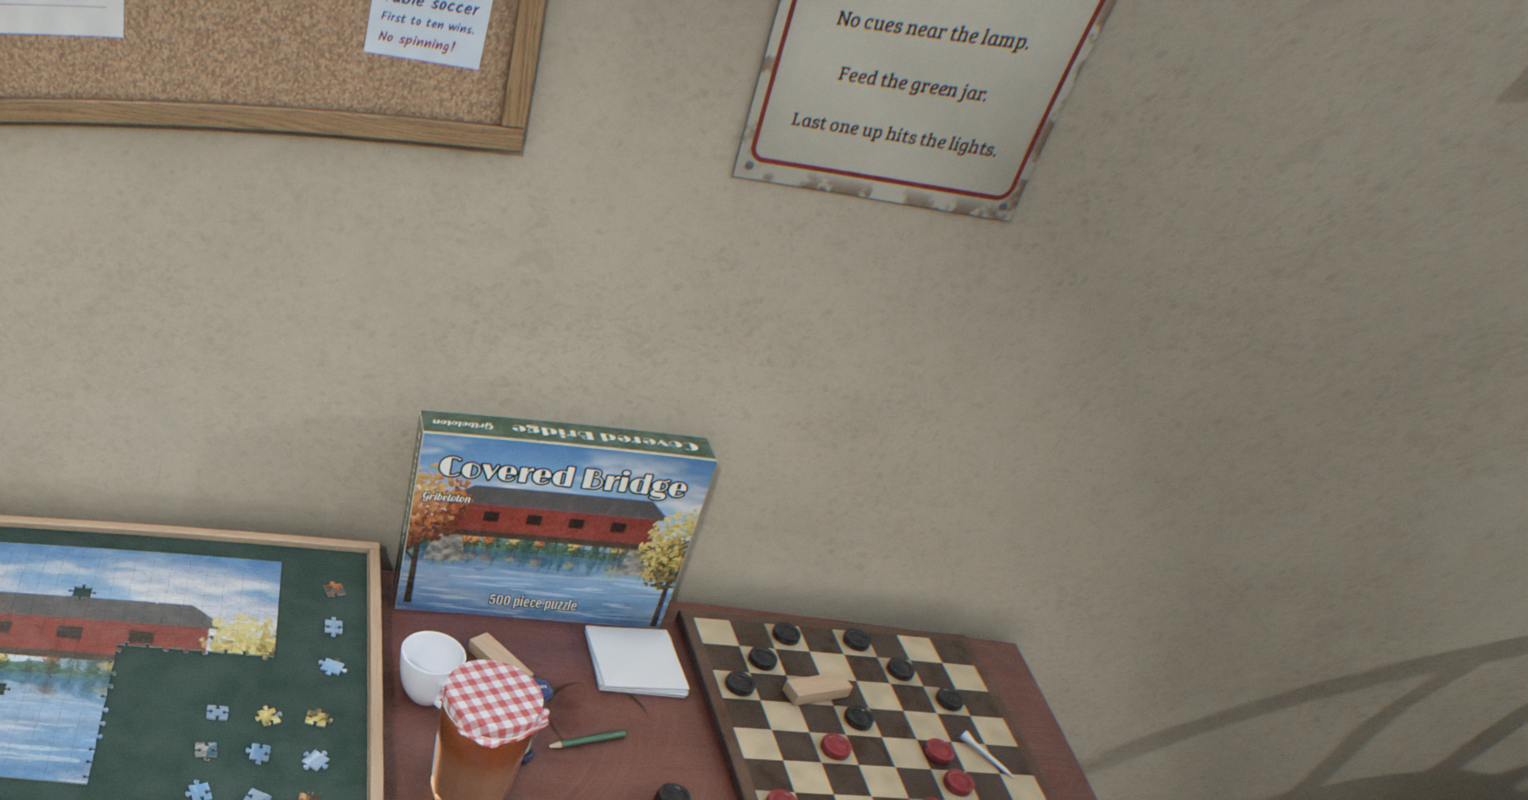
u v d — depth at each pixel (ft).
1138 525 3.799
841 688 3.845
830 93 2.950
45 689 3.705
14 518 4.290
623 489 3.769
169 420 4.076
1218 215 3.011
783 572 4.206
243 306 3.728
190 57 3.116
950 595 4.160
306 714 3.650
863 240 3.253
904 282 3.324
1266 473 3.571
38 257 3.669
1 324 3.861
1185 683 4.284
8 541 4.230
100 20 3.057
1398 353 3.228
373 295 3.646
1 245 3.648
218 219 3.516
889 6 2.760
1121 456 3.616
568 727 3.838
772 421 3.762
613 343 3.650
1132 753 4.600
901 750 3.718
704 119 3.077
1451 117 2.788
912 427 3.684
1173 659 4.206
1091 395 3.477
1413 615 3.904
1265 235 3.032
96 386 4.005
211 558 4.158
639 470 3.709
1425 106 2.775
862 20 2.797
